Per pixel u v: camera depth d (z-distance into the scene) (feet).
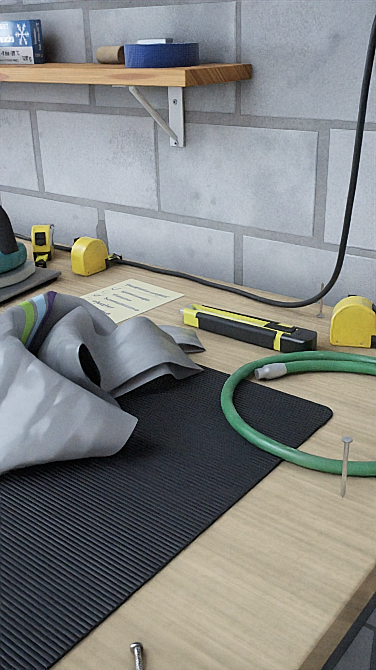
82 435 1.713
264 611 1.317
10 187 3.944
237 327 2.445
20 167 3.820
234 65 2.612
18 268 3.048
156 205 3.271
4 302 2.891
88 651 1.242
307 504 1.611
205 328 2.547
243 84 2.751
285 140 2.717
